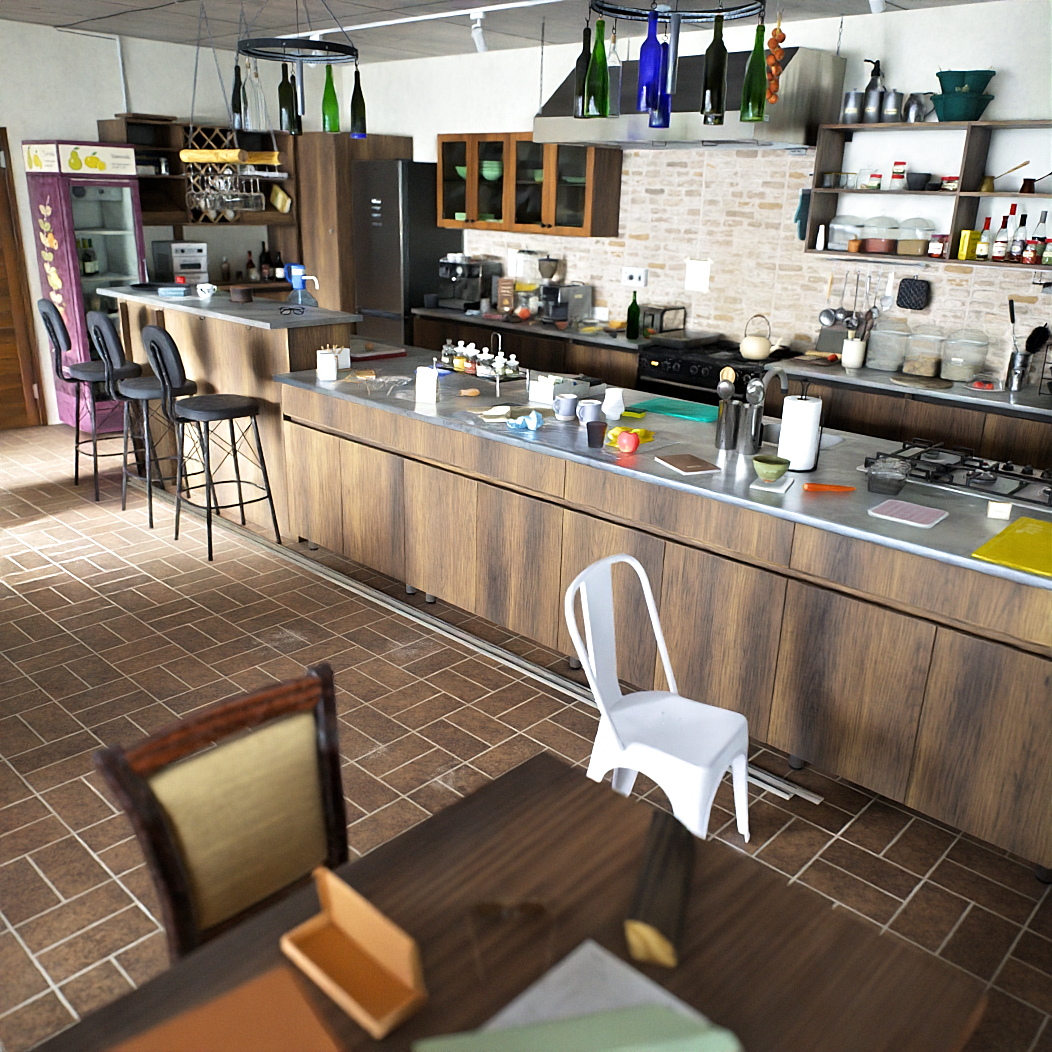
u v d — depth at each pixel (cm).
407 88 788.6
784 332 604.9
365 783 304.6
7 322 691.8
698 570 318.5
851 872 271.3
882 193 513.1
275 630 406.7
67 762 310.6
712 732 257.9
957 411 485.1
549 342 664.0
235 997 112.7
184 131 707.2
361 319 497.9
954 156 512.8
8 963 230.8
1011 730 258.3
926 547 261.4
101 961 232.3
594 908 148.0
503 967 136.2
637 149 644.0
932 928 251.3
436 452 397.9
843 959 139.6
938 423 493.0
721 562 311.4
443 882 152.5
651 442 361.5
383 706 350.0
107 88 701.4
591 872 155.8
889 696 280.9
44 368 717.4
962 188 487.7
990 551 258.0
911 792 282.9
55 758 312.5
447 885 151.9
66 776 303.4
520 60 701.7
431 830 164.7
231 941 139.3
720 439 354.4
